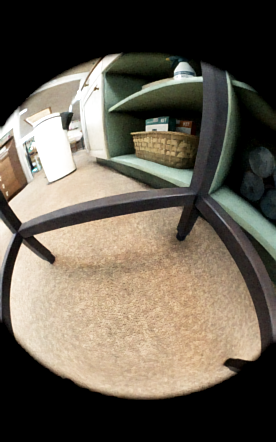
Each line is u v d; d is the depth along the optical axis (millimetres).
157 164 345
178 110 272
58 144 432
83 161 1028
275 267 106
